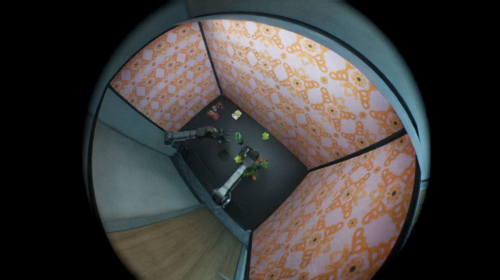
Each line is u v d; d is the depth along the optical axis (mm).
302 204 676
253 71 668
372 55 162
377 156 312
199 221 1210
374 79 109
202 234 1033
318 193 609
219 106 1344
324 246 251
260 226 948
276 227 684
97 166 284
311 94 497
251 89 864
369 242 126
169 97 852
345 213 295
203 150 1187
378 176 251
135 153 929
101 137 404
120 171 557
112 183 400
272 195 1066
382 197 184
